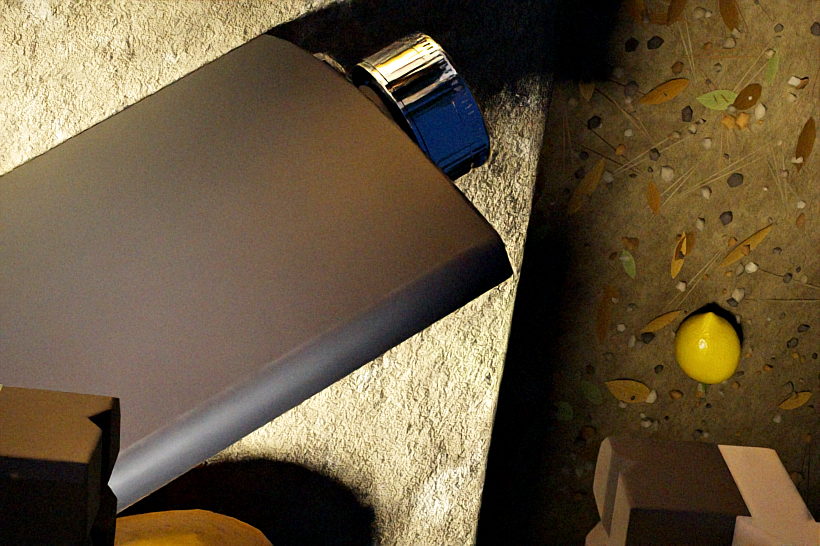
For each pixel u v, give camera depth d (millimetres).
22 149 306
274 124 272
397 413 378
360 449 378
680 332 1448
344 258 246
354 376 367
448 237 245
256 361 237
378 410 375
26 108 302
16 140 304
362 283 242
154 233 259
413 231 247
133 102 311
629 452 140
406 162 256
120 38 304
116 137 291
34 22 295
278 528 378
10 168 306
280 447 367
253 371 236
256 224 254
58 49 300
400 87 271
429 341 372
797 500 133
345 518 386
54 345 246
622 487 134
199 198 262
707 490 134
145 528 327
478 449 395
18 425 133
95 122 310
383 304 240
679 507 130
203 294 247
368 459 381
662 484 134
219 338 241
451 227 246
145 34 306
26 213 277
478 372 383
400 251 245
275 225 253
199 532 327
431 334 371
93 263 257
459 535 406
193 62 313
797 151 1429
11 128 303
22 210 278
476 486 401
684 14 1306
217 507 367
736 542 129
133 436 233
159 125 287
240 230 254
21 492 128
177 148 277
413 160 256
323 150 263
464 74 342
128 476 231
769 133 1408
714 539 130
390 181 254
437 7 331
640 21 1288
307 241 249
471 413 388
